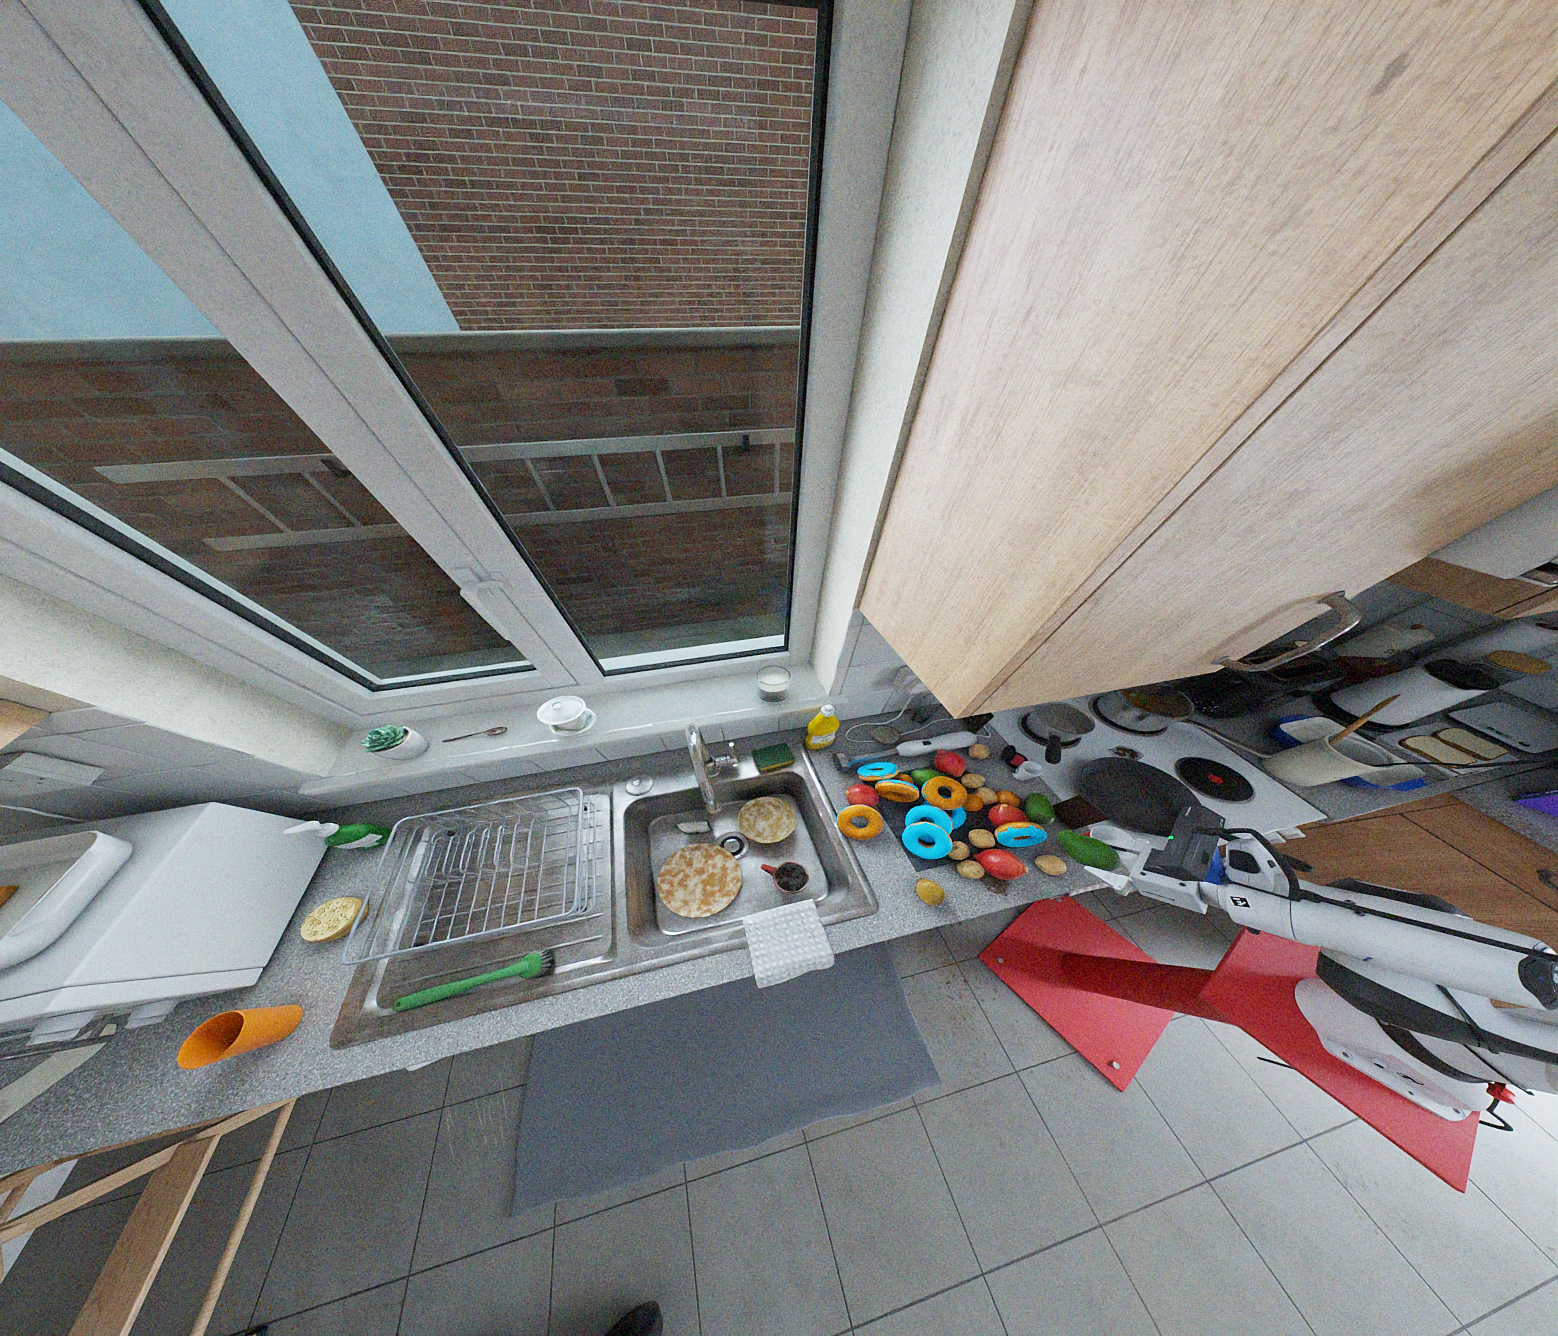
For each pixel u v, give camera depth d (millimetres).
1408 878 1067
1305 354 175
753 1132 1069
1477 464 270
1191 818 480
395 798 930
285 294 344
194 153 281
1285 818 877
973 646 428
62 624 517
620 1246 944
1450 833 984
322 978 676
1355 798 908
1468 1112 628
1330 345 174
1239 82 170
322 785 783
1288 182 165
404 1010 642
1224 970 772
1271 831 856
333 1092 1137
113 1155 1055
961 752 1013
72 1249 948
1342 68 148
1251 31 164
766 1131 1069
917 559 483
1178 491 232
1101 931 1406
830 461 577
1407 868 1064
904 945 1390
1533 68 120
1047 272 262
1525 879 904
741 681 996
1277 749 1011
